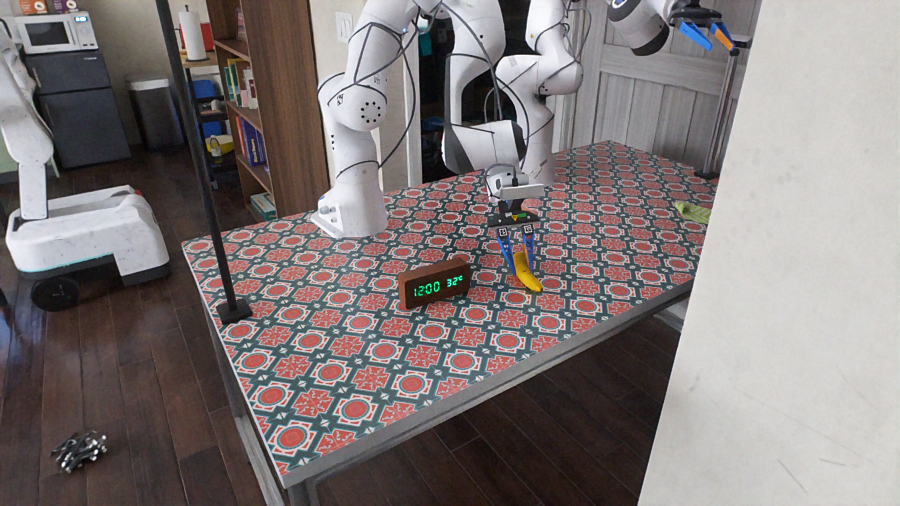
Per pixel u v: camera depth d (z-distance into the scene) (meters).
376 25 1.172
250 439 1.518
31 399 1.935
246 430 1.548
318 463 0.757
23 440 1.766
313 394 0.864
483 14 1.112
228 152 4.030
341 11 2.098
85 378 2.036
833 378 0.741
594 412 1.890
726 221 0.818
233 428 1.821
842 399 0.737
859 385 0.713
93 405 1.911
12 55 2.334
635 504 1.565
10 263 2.820
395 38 1.193
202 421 1.848
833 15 0.630
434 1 1.151
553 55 1.511
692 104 2.052
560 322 1.039
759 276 0.796
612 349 2.199
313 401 0.851
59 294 2.397
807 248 0.726
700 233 1.381
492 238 1.355
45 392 1.967
